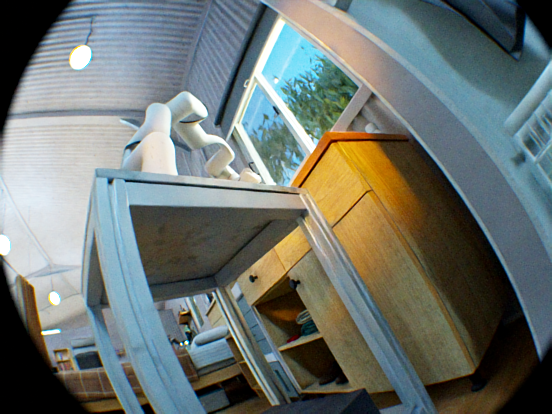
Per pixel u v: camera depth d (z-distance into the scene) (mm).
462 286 531
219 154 1131
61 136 2520
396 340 436
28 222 3369
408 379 378
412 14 713
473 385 420
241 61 1656
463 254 612
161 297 578
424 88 356
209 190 381
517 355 397
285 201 500
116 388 340
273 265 958
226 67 1912
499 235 295
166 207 310
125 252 230
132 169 595
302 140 1388
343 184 637
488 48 543
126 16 1778
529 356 345
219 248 593
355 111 1035
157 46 2236
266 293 1086
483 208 314
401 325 546
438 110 347
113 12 1673
